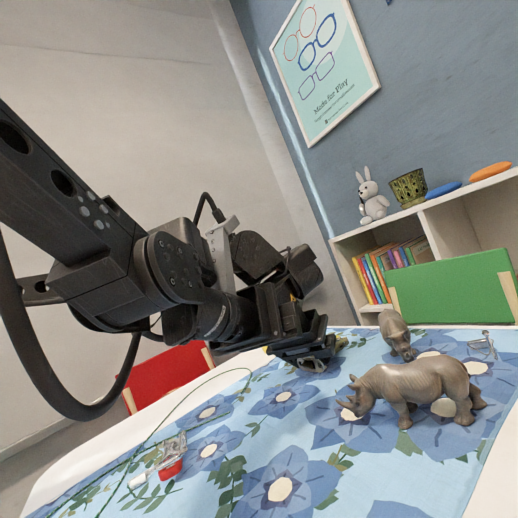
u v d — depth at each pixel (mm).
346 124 1318
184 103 1345
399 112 1116
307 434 321
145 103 1247
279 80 1560
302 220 1623
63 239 159
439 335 426
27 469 873
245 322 317
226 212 1344
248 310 325
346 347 519
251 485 278
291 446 311
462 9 885
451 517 187
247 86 1619
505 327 381
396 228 1262
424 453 239
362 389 290
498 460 212
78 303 183
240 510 255
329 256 1672
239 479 293
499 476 201
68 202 149
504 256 626
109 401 166
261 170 1496
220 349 342
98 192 1084
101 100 1156
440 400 292
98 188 1086
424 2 953
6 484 846
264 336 314
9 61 1026
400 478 225
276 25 1461
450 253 907
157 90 1289
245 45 1676
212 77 1457
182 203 1243
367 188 1137
